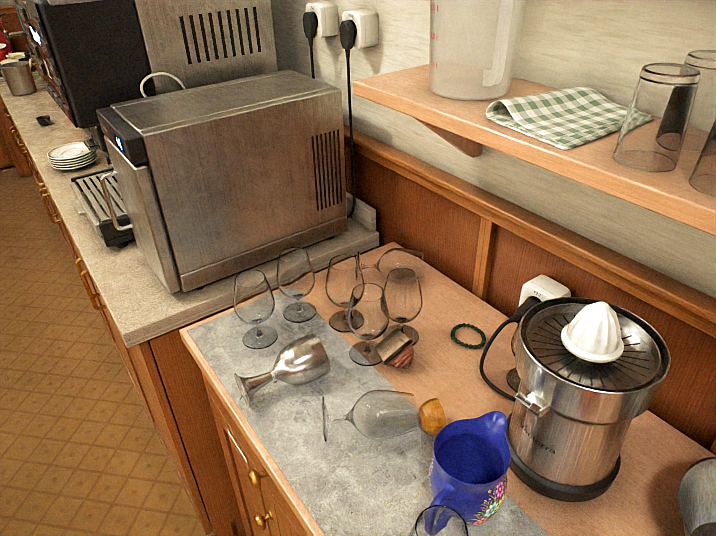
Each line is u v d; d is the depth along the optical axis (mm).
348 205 1385
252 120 1033
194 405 1258
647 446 794
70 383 2164
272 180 1122
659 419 835
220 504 1485
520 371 671
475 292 1116
